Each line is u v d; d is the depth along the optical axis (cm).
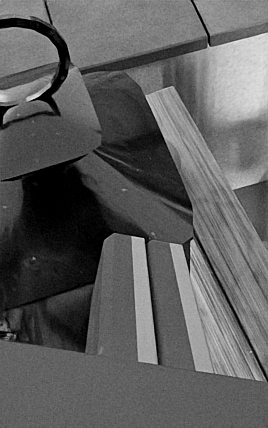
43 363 6.4
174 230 33.5
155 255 12.1
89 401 6.0
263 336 51.0
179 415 6.1
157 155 35.8
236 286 53.6
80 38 97.5
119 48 95.5
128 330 9.2
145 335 9.1
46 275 32.5
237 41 100.8
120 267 11.3
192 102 111.5
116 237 12.6
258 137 127.5
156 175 34.4
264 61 107.0
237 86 111.0
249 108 117.8
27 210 31.7
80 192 31.9
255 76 109.9
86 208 32.1
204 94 110.4
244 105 116.6
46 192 31.7
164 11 99.0
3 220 31.7
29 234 32.0
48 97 30.6
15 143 29.8
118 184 32.4
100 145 32.7
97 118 31.2
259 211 140.1
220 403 6.4
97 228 32.4
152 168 34.6
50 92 30.2
